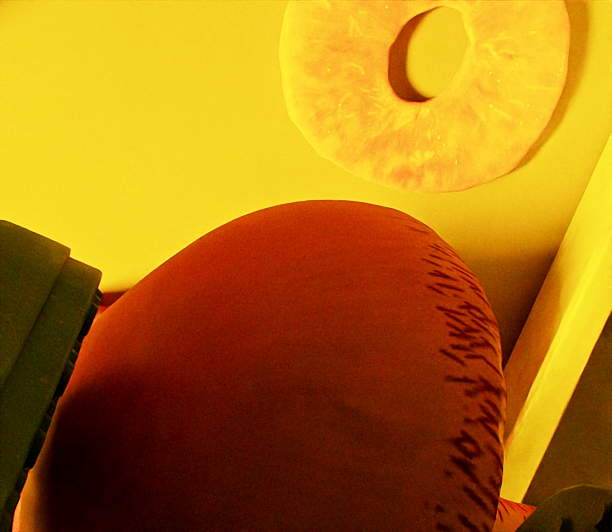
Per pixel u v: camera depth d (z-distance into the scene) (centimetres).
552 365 26.8
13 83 27.7
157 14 27.8
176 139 28.6
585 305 26.5
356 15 27.9
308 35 27.8
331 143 28.5
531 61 28.8
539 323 29.7
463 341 9.9
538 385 27.0
